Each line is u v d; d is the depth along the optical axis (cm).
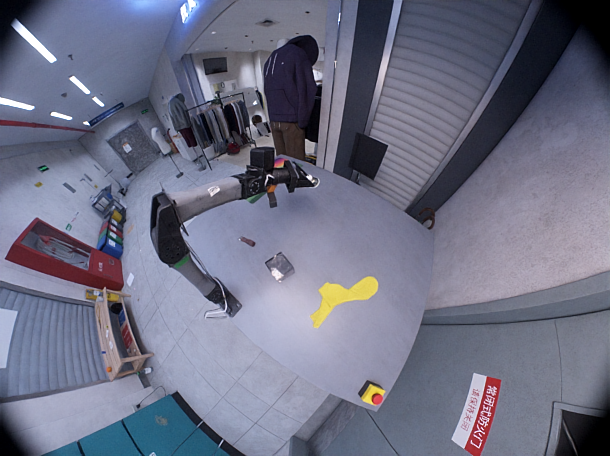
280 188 78.5
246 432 37.6
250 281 50.4
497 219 24.5
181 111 124.7
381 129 78.3
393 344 34.7
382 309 43.4
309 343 38.2
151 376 47.2
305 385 72.7
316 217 67.1
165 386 46.8
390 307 43.4
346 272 52.7
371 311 43.5
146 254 133.7
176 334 85.3
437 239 74.7
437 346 36.7
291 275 52.3
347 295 46.7
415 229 64.1
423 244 58.6
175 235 17.4
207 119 154.3
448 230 63.9
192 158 272.4
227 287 48.4
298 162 95.0
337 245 59.2
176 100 106.4
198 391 55.4
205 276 31.2
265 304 45.9
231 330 99.1
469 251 39.2
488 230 29.2
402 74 36.8
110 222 123.7
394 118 65.1
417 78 33.3
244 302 45.8
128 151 245.6
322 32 97.7
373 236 61.6
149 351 63.9
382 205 73.0
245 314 43.2
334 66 51.1
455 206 61.5
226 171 234.3
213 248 57.6
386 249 57.7
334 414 50.7
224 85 338.5
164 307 98.8
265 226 64.3
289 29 89.8
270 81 57.0
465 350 21.0
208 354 81.3
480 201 37.2
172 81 105.0
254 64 212.8
